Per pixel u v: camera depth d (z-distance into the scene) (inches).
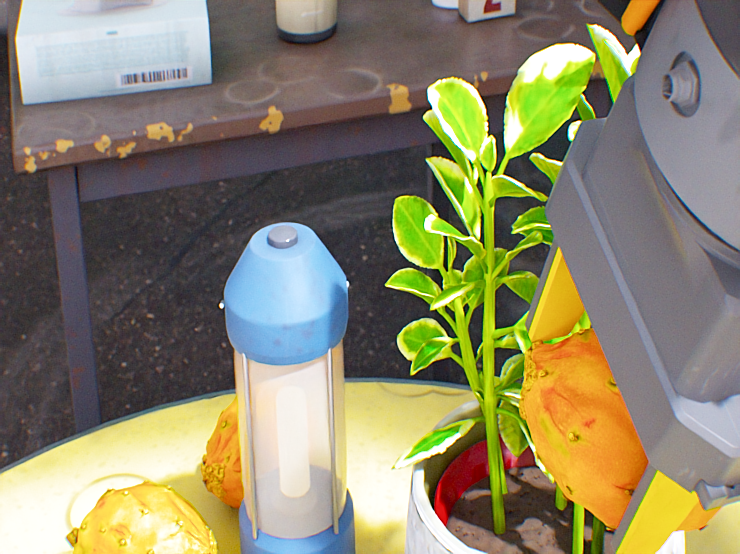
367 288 111.73
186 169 61.45
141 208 124.60
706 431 18.16
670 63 16.75
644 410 18.84
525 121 27.23
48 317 110.34
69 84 61.28
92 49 60.89
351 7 69.22
